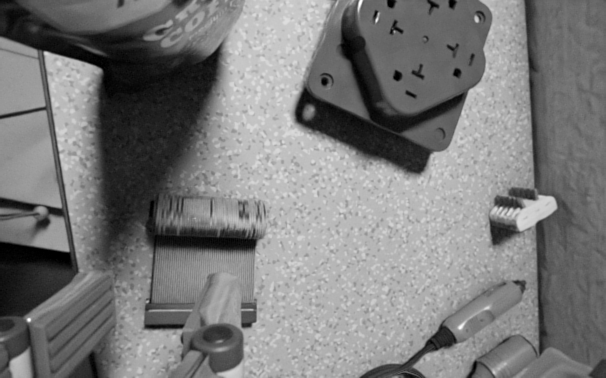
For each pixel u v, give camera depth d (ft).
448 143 0.884
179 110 0.804
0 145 2.600
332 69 0.792
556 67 0.991
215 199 0.795
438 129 0.880
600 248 0.944
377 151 0.937
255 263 0.873
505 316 1.089
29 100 2.630
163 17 0.390
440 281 1.017
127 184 0.786
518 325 1.105
